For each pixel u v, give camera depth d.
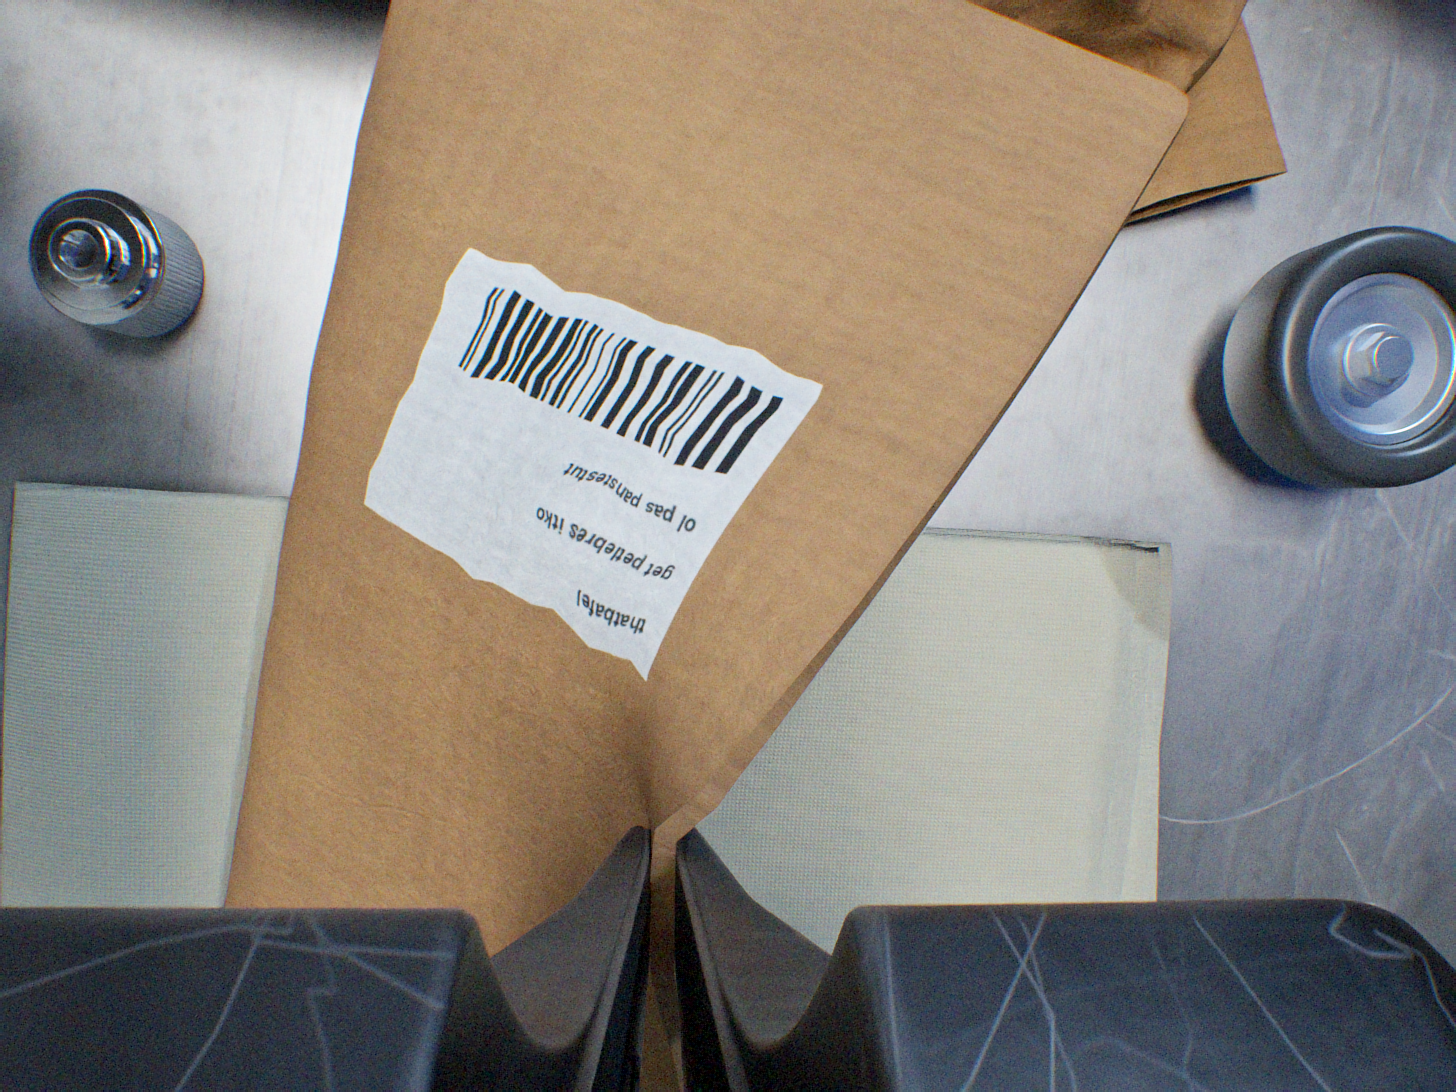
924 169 0.163
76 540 0.251
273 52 0.256
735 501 0.144
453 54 0.183
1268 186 0.270
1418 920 0.291
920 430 0.141
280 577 0.215
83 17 0.253
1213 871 0.287
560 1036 0.061
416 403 0.181
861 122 0.168
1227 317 0.273
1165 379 0.274
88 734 0.255
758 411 0.149
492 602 0.166
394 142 0.189
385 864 0.199
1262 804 0.286
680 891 0.117
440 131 0.183
